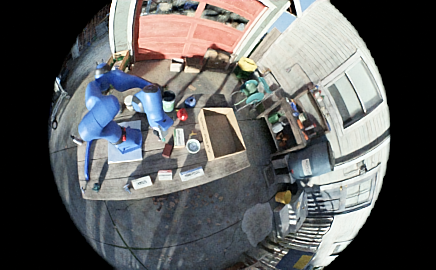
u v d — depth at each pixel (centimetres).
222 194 144.2
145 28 99.1
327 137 132.4
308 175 128.4
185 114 72.9
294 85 180.9
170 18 103.1
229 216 133.2
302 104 174.5
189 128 77.6
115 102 28.0
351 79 61.0
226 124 92.0
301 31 107.4
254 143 205.2
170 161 63.7
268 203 167.4
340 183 93.0
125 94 132.1
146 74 162.3
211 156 68.0
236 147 86.3
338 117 103.3
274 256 91.2
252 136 209.7
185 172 61.5
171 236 89.0
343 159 96.9
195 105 86.9
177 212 109.7
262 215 152.6
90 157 34.8
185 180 60.3
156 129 47.1
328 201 111.5
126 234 57.3
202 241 100.7
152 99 34.5
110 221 53.1
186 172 61.7
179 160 66.4
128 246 44.9
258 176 181.2
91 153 36.2
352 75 54.8
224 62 230.5
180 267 59.5
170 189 56.9
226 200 142.6
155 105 36.8
